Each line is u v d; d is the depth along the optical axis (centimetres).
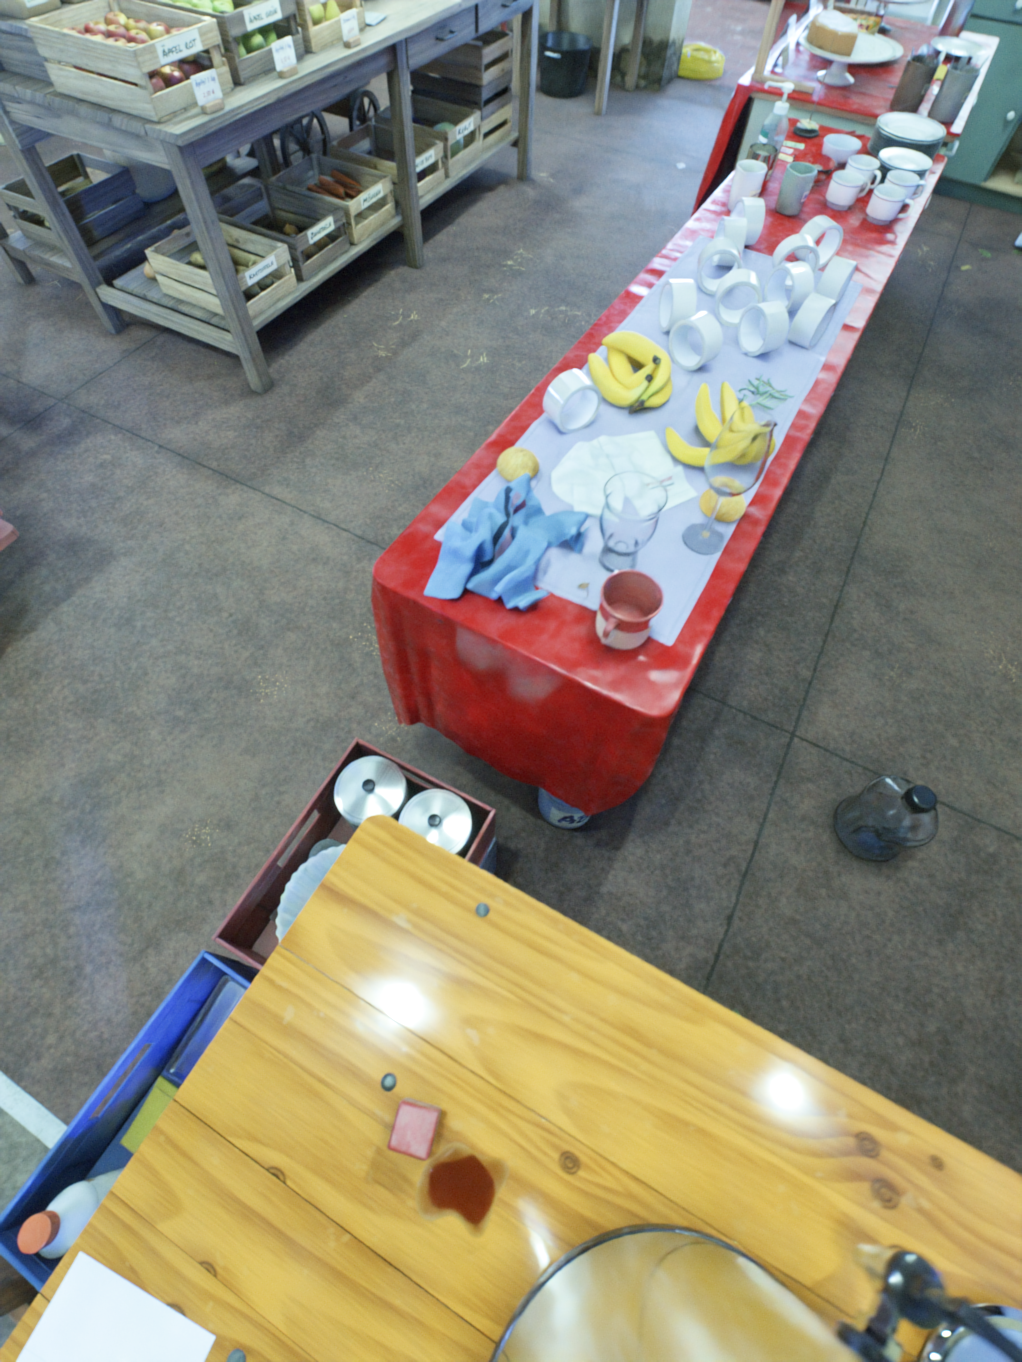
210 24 168.3
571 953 70.2
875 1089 127.2
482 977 68.7
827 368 127.2
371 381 240.9
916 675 179.1
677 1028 66.7
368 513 205.2
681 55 419.1
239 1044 64.8
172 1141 60.5
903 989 136.9
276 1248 56.7
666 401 119.9
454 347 253.9
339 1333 54.0
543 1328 47.3
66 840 148.1
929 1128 62.8
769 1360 33.5
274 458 217.4
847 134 186.9
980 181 326.3
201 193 180.7
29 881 143.1
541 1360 43.5
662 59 393.6
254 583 189.1
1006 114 304.0
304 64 194.0
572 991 68.3
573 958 70.0
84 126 180.8
